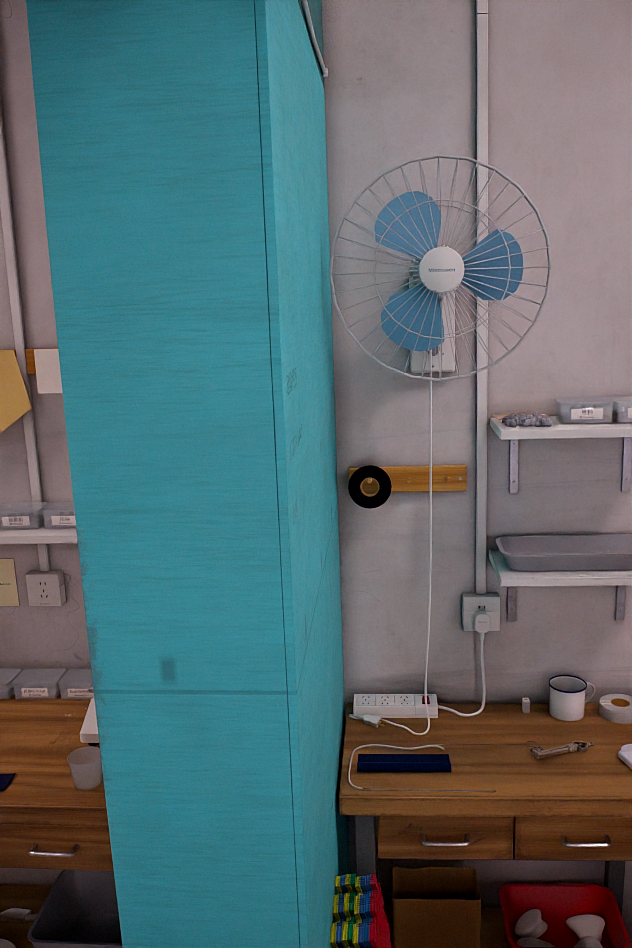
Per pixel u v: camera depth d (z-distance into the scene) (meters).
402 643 2.063
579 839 1.703
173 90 0.897
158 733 1.069
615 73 1.746
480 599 1.987
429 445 1.950
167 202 0.924
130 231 0.933
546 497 1.956
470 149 1.802
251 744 1.062
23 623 2.184
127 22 0.885
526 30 1.741
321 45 1.725
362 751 1.863
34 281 1.986
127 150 0.915
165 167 0.915
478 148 1.786
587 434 1.738
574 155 1.788
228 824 1.091
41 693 2.063
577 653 2.034
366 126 1.807
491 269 1.605
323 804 1.411
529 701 1.998
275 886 1.106
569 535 1.933
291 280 1.072
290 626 1.023
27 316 2.005
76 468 0.999
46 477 2.091
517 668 2.055
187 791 1.084
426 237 1.607
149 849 1.108
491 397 1.915
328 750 1.546
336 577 1.881
